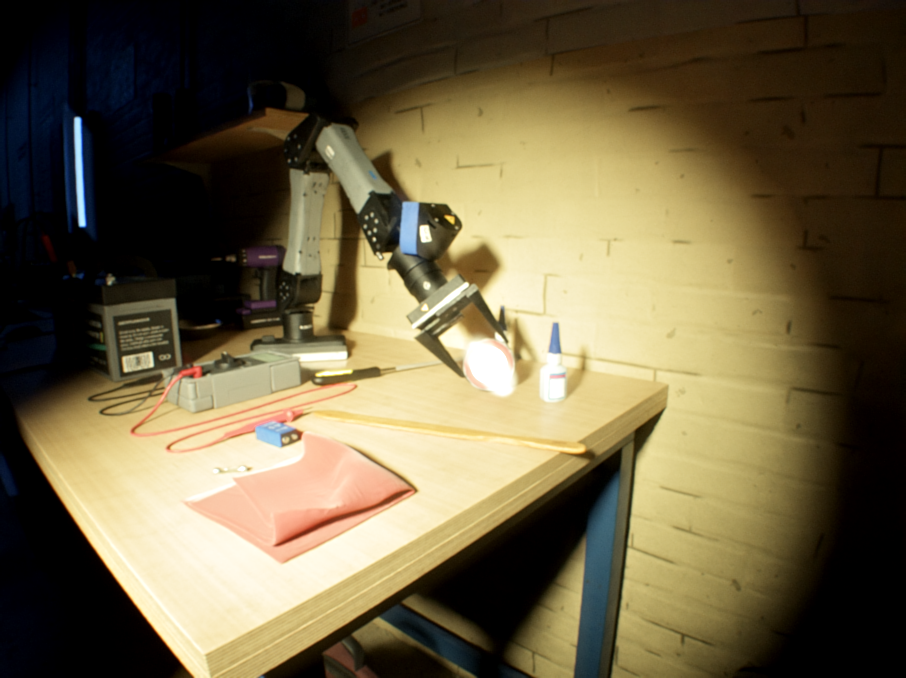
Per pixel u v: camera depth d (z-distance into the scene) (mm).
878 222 624
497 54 946
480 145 1005
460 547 461
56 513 1321
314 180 948
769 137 692
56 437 596
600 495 855
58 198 2681
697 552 858
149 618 350
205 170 1677
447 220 766
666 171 795
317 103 1167
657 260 829
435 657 1352
